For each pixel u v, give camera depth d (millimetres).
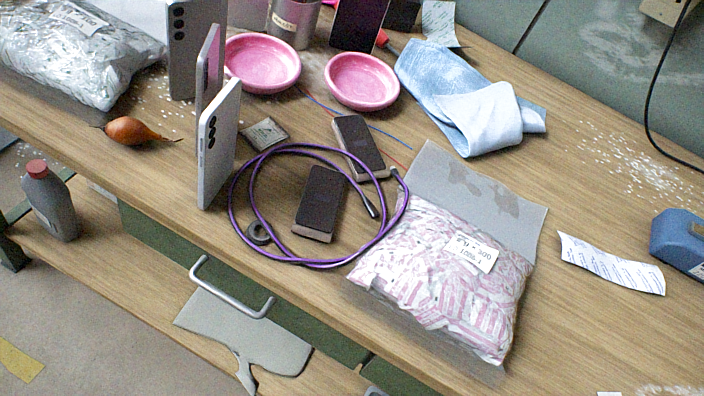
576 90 988
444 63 885
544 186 801
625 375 637
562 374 613
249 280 662
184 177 628
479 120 801
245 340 1152
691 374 666
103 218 1239
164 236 689
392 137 770
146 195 599
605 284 716
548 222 757
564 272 708
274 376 1133
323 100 776
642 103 960
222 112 511
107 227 1228
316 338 693
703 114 923
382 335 578
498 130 795
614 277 725
